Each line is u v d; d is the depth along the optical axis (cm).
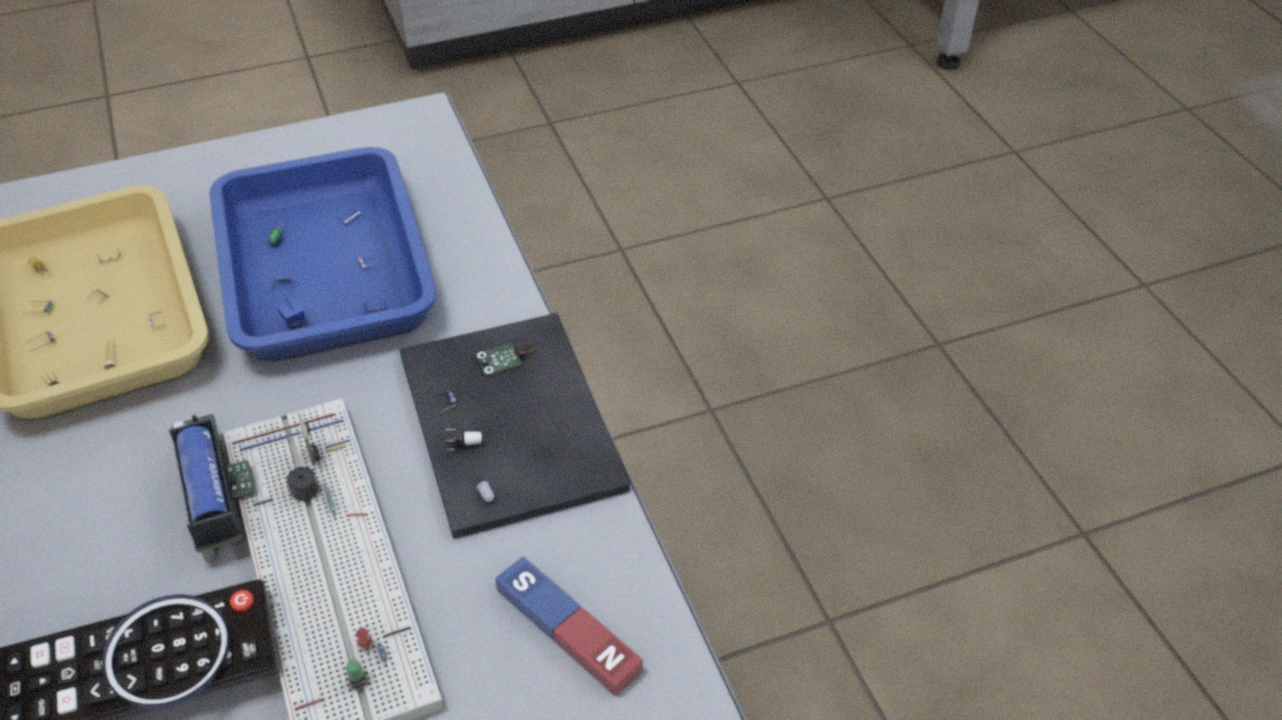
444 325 61.8
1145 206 185.3
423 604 50.5
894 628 134.8
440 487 54.0
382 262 64.7
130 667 46.4
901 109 202.4
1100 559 141.5
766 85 207.0
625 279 173.6
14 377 58.5
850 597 137.5
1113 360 163.1
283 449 55.0
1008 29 219.5
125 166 70.6
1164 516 145.5
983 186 188.5
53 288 63.2
